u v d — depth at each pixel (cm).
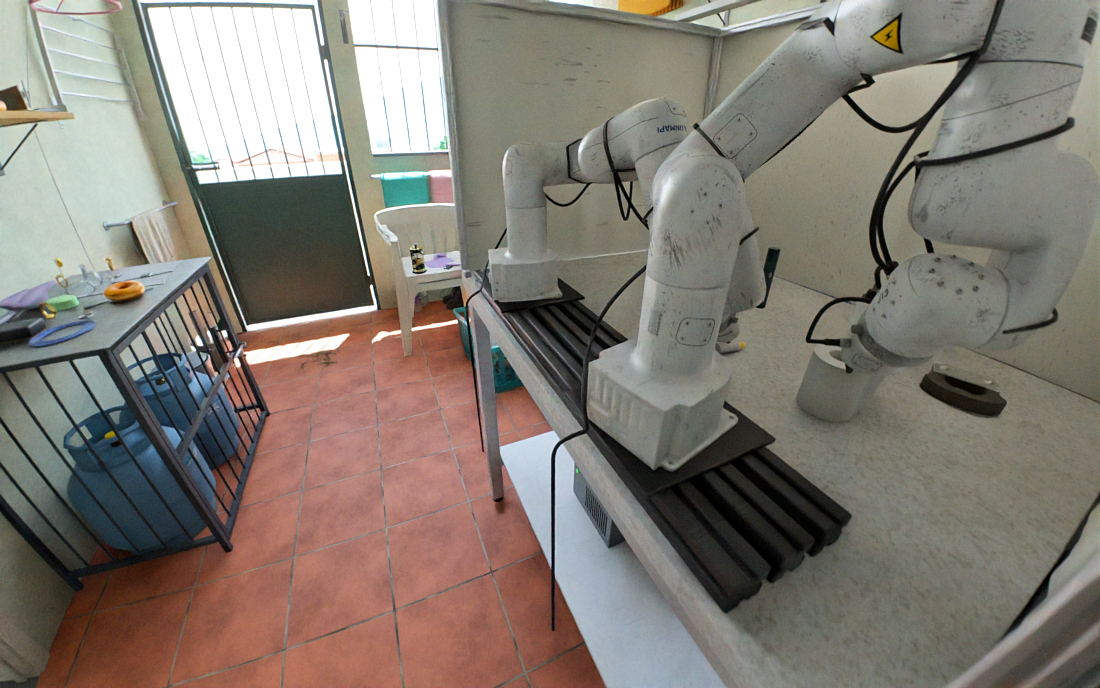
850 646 27.3
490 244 104.7
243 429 174.1
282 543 124.4
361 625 103.3
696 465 38.3
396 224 252.7
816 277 94.7
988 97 24.7
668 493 36.0
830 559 33.7
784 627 28.8
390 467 156.4
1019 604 28.6
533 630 103.8
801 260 97.2
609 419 41.2
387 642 99.8
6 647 73.5
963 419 50.7
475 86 86.7
